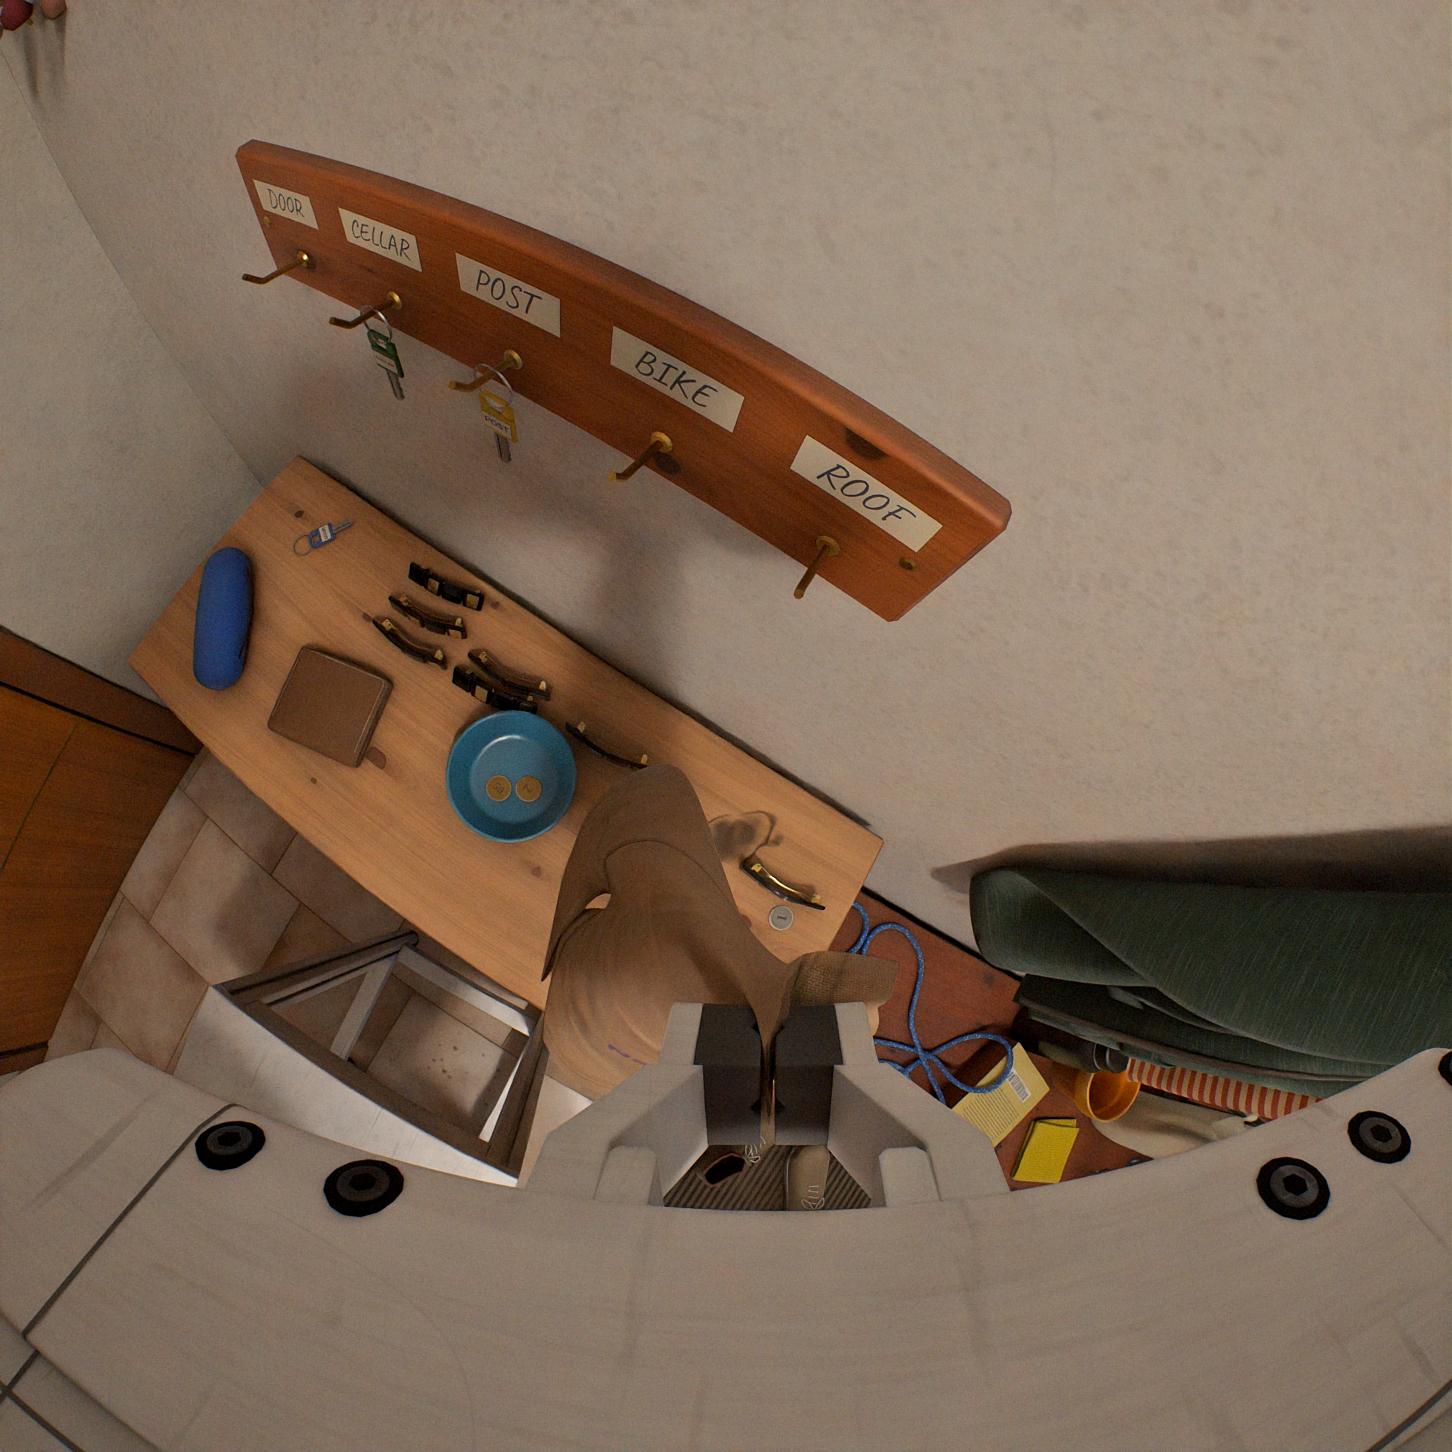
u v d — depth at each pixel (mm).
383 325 312
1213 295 109
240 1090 432
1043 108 94
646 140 150
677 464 272
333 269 252
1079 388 157
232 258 310
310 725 503
